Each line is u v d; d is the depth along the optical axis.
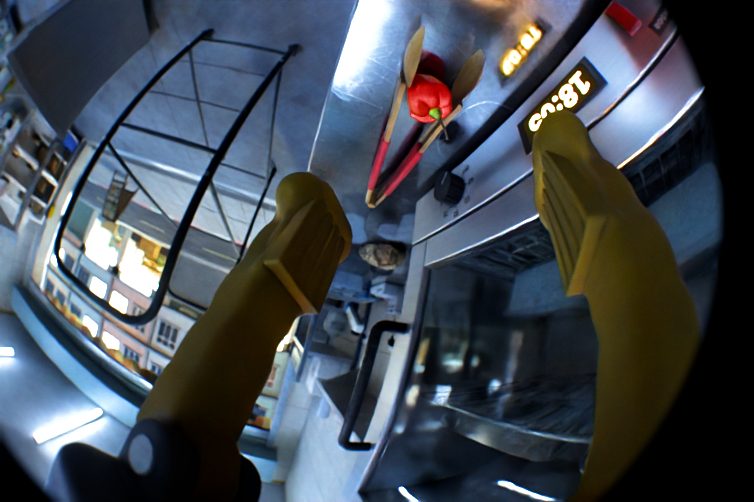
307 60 1.043
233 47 1.011
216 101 1.421
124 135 2.039
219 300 0.055
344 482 0.705
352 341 1.639
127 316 0.434
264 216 3.161
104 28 0.475
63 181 2.074
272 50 0.887
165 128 1.804
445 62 0.162
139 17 0.640
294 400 1.966
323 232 0.075
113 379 1.423
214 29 0.900
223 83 1.264
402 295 0.913
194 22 0.848
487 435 0.117
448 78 0.175
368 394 1.032
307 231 0.067
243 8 0.787
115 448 0.763
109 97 1.437
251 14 0.819
